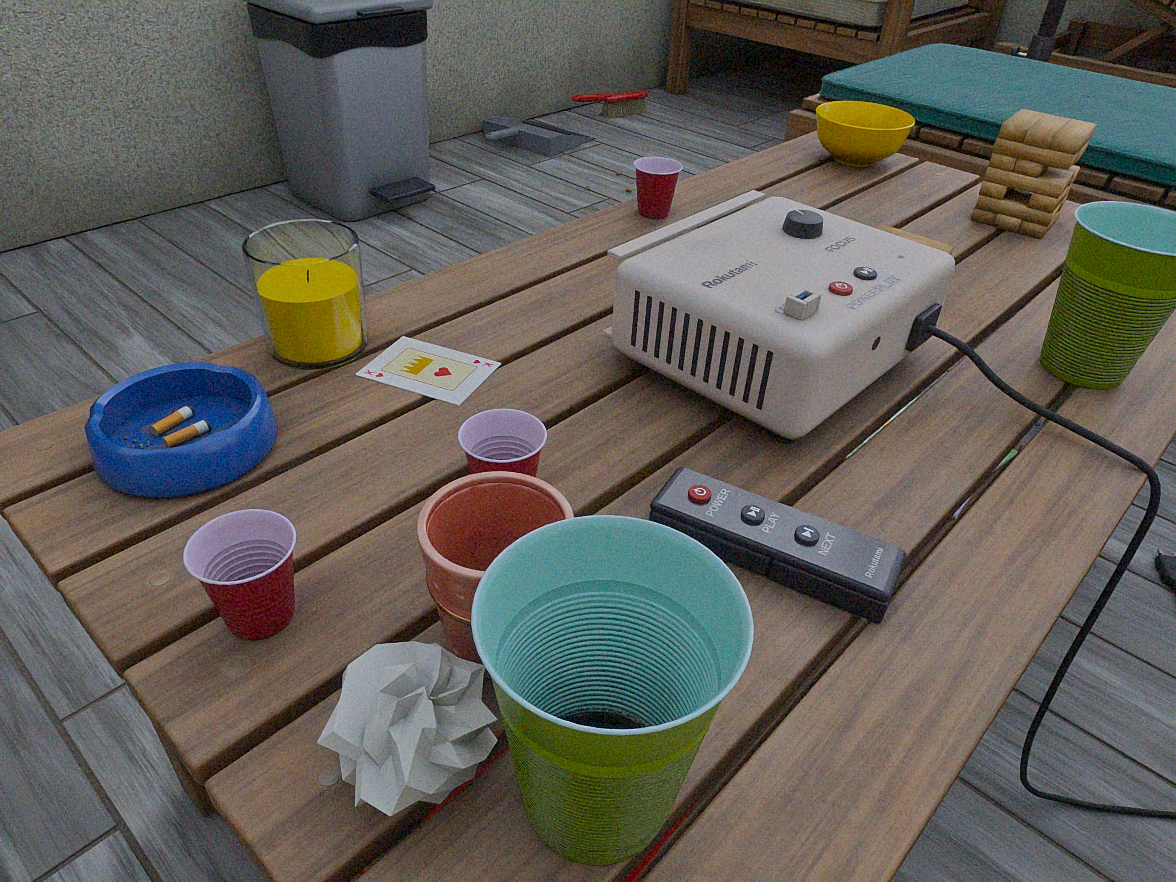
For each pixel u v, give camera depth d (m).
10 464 0.513
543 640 0.341
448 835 0.341
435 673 0.342
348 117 1.724
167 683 0.393
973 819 0.802
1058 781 0.838
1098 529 0.511
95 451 0.486
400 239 1.799
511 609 0.316
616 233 0.836
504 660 0.318
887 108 1.054
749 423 0.584
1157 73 2.024
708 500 0.480
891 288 0.566
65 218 1.721
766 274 0.574
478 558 0.419
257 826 0.341
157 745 0.825
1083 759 0.860
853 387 0.568
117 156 1.741
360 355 0.639
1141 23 2.519
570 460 0.542
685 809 0.367
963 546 0.493
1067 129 0.838
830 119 0.994
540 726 0.263
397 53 1.736
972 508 0.522
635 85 2.816
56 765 0.803
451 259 1.732
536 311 0.699
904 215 0.911
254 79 1.877
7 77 1.545
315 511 0.492
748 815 0.354
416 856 0.334
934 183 0.997
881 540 0.461
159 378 0.545
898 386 0.631
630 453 0.550
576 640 0.350
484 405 0.587
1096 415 0.612
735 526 0.465
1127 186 1.312
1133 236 0.636
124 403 0.533
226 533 0.414
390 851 0.336
